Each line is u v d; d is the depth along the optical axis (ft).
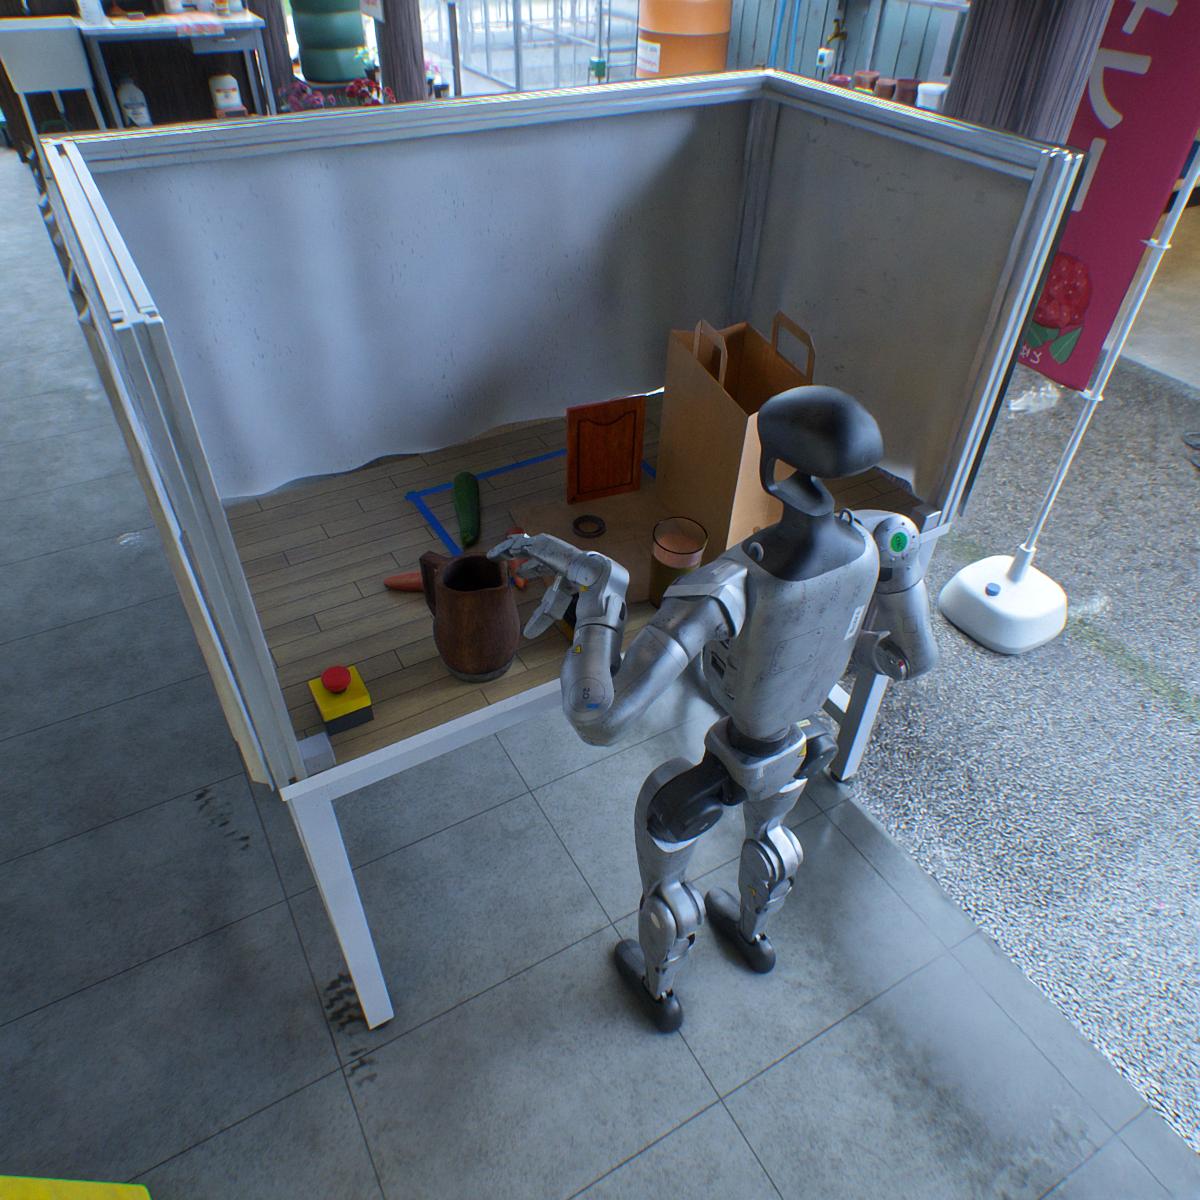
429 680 4.340
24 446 10.875
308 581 4.906
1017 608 8.237
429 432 5.897
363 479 5.707
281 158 4.516
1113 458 11.150
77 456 10.724
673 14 16.939
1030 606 8.259
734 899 6.262
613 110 5.088
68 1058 5.442
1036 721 7.717
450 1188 4.951
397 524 5.335
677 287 6.322
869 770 7.266
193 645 8.245
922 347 5.324
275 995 5.757
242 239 4.680
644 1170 5.035
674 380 5.011
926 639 3.833
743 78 5.392
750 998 5.800
